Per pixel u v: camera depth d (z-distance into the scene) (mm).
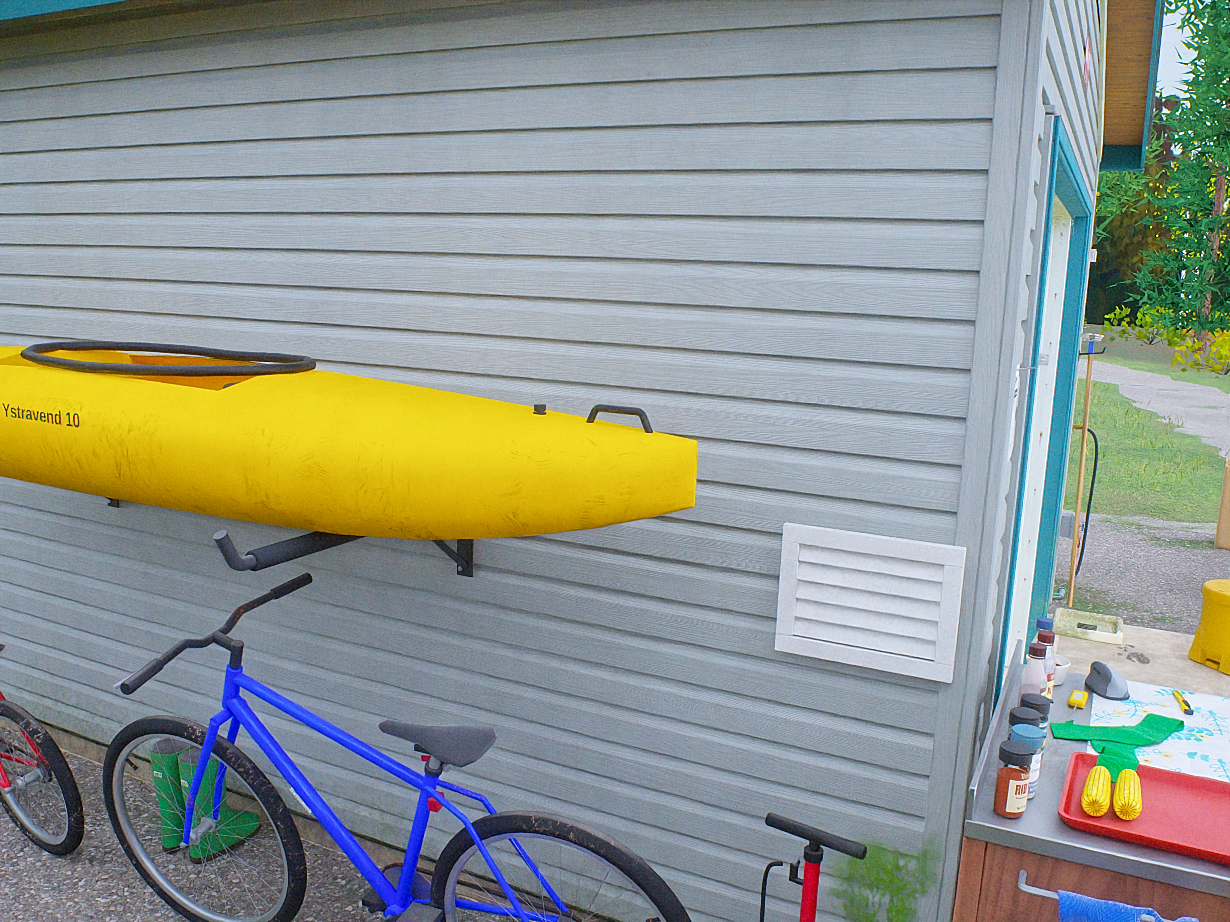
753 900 2556
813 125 2230
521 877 2860
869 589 2285
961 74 2083
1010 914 1760
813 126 2230
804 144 2233
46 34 3228
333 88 2758
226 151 2959
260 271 2961
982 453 2154
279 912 2603
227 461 2108
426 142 2659
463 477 1999
